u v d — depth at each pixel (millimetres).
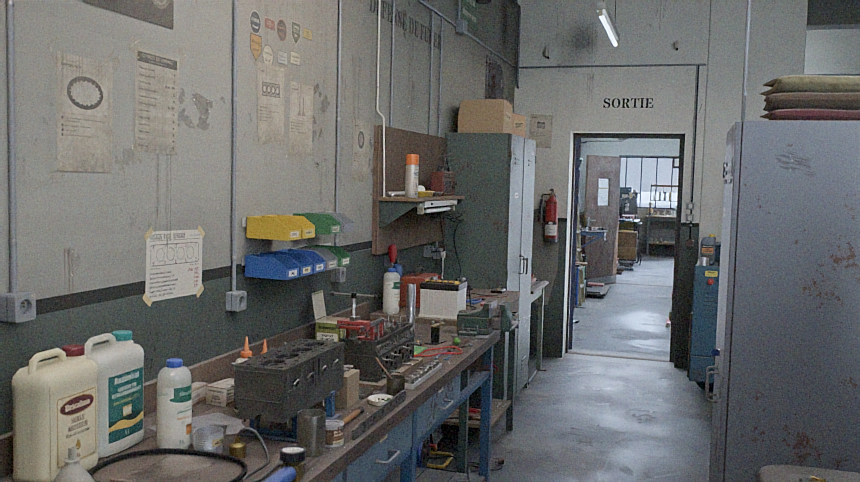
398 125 4531
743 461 2621
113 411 2070
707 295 6020
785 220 2539
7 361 1955
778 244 2549
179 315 2622
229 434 2276
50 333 2085
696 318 6059
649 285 13075
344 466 2151
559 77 7385
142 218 2420
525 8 7436
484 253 5371
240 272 2973
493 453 4846
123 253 2345
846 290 2501
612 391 6360
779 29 6828
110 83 2254
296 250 3284
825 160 2495
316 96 3515
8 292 1949
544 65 7418
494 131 5356
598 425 5459
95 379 1980
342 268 3756
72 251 2148
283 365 2194
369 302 4160
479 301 4695
